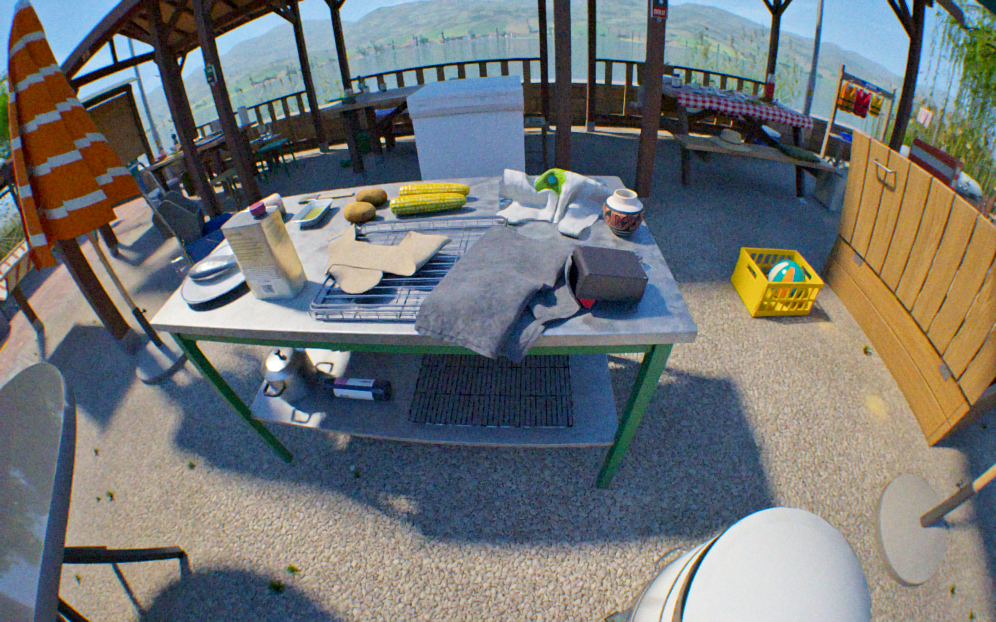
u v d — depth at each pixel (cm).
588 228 77.6
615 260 56.0
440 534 94.2
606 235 75.0
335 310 58.0
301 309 62.6
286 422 92.5
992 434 58.0
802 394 115.7
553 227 78.6
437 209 85.9
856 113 307.3
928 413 81.2
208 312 64.0
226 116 194.0
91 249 332.6
